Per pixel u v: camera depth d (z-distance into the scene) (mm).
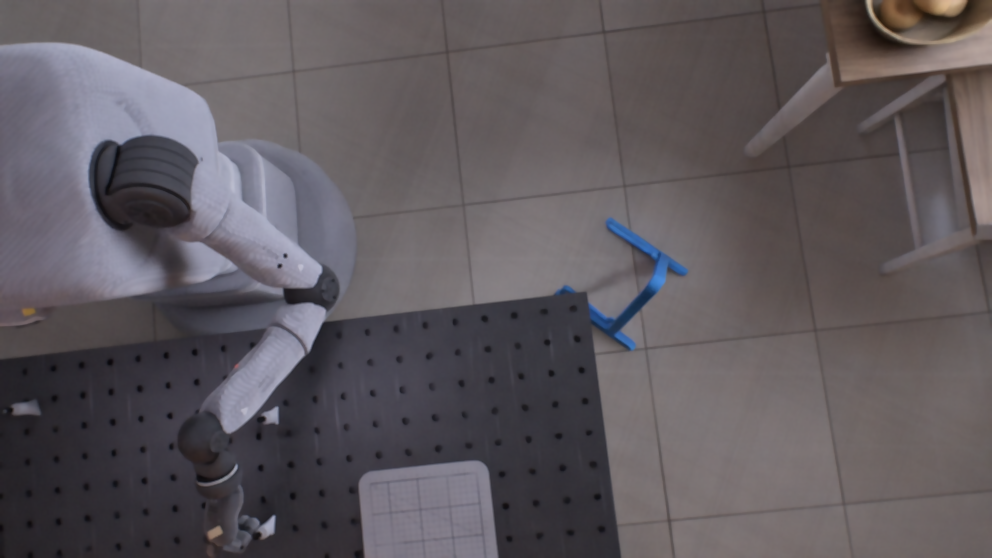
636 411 1999
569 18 2142
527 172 2095
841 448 1957
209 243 1074
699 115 2086
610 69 2117
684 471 1973
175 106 1193
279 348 1147
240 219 1074
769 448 1968
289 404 1278
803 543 1935
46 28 2232
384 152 2126
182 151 1001
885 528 1928
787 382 1986
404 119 2134
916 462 1943
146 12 2220
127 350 1306
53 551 1272
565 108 2110
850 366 1981
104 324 2113
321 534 1249
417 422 1262
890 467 1945
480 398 1261
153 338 2100
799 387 1983
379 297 2077
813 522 1940
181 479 1274
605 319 1988
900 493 1936
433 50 2154
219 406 1071
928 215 2016
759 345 2002
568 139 2099
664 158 2077
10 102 946
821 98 1556
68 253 959
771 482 1958
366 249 2095
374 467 1257
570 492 1234
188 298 1697
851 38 1324
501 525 1234
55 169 942
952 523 1920
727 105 2084
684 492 1967
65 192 943
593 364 1257
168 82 1205
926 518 1925
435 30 2161
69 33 2226
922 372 1968
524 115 2115
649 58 2114
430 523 1239
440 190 2103
